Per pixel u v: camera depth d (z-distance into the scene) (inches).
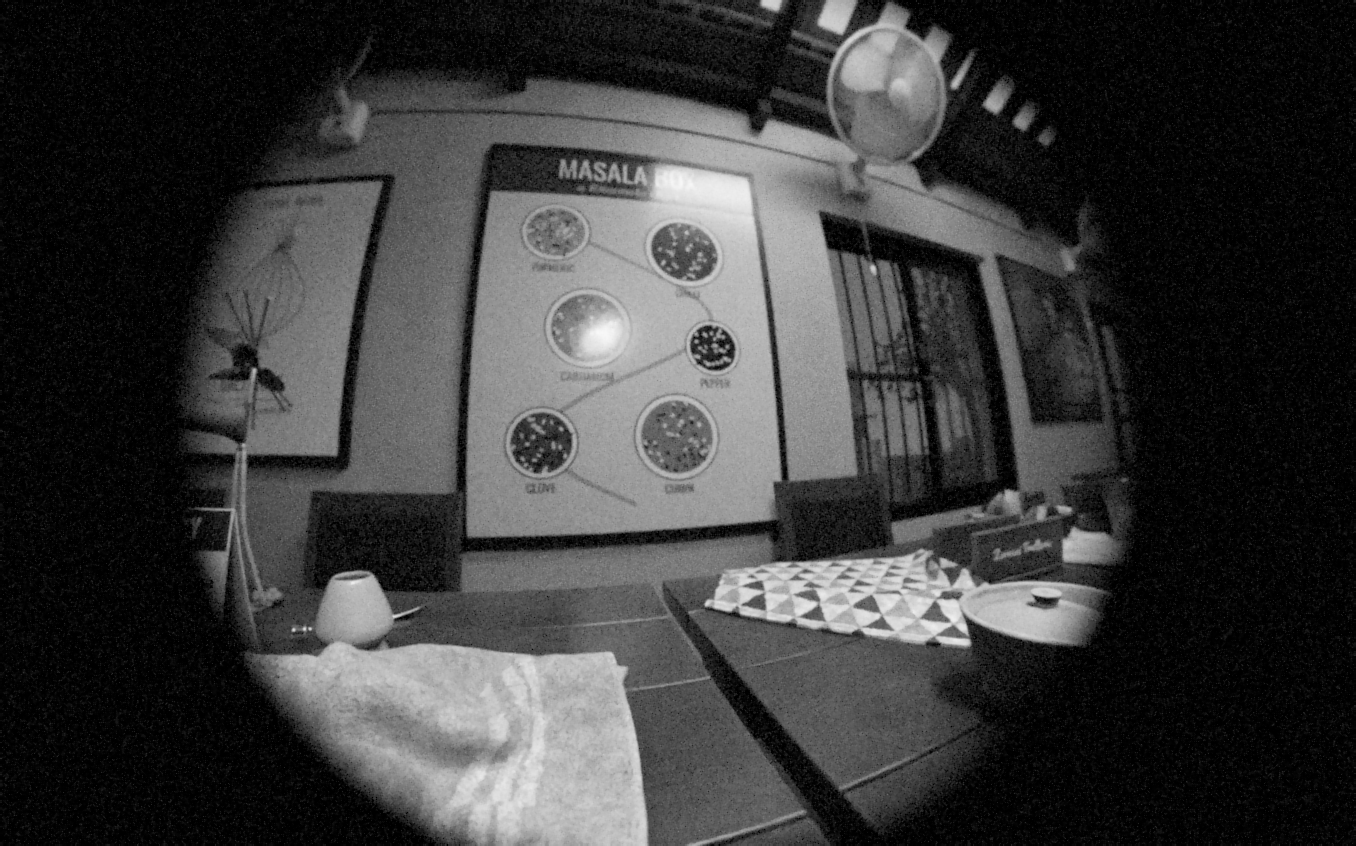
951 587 14.38
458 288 40.66
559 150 45.41
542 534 37.92
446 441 37.92
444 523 32.62
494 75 46.36
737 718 8.10
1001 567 13.81
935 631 10.89
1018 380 60.81
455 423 38.43
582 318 42.55
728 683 10.90
